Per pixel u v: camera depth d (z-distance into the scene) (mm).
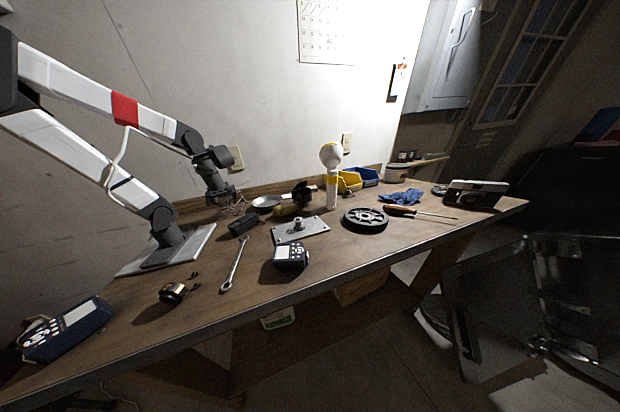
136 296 284
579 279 580
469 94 733
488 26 593
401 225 398
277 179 750
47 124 222
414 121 850
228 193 471
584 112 1333
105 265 682
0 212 487
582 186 1159
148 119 303
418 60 665
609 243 507
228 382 592
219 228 500
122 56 414
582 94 1292
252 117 585
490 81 889
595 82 1264
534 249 655
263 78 537
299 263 278
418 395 646
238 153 627
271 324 710
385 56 633
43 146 227
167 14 405
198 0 410
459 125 965
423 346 788
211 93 512
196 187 645
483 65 676
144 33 408
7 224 507
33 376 189
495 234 1490
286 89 576
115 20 384
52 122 226
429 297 983
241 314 236
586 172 1133
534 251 655
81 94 239
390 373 714
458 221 386
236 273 309
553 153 1237
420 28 624
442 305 896
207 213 638
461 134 1039
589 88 1281
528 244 655
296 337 703
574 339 626
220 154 433
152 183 585
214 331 234
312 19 502
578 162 1151
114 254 671
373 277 757
